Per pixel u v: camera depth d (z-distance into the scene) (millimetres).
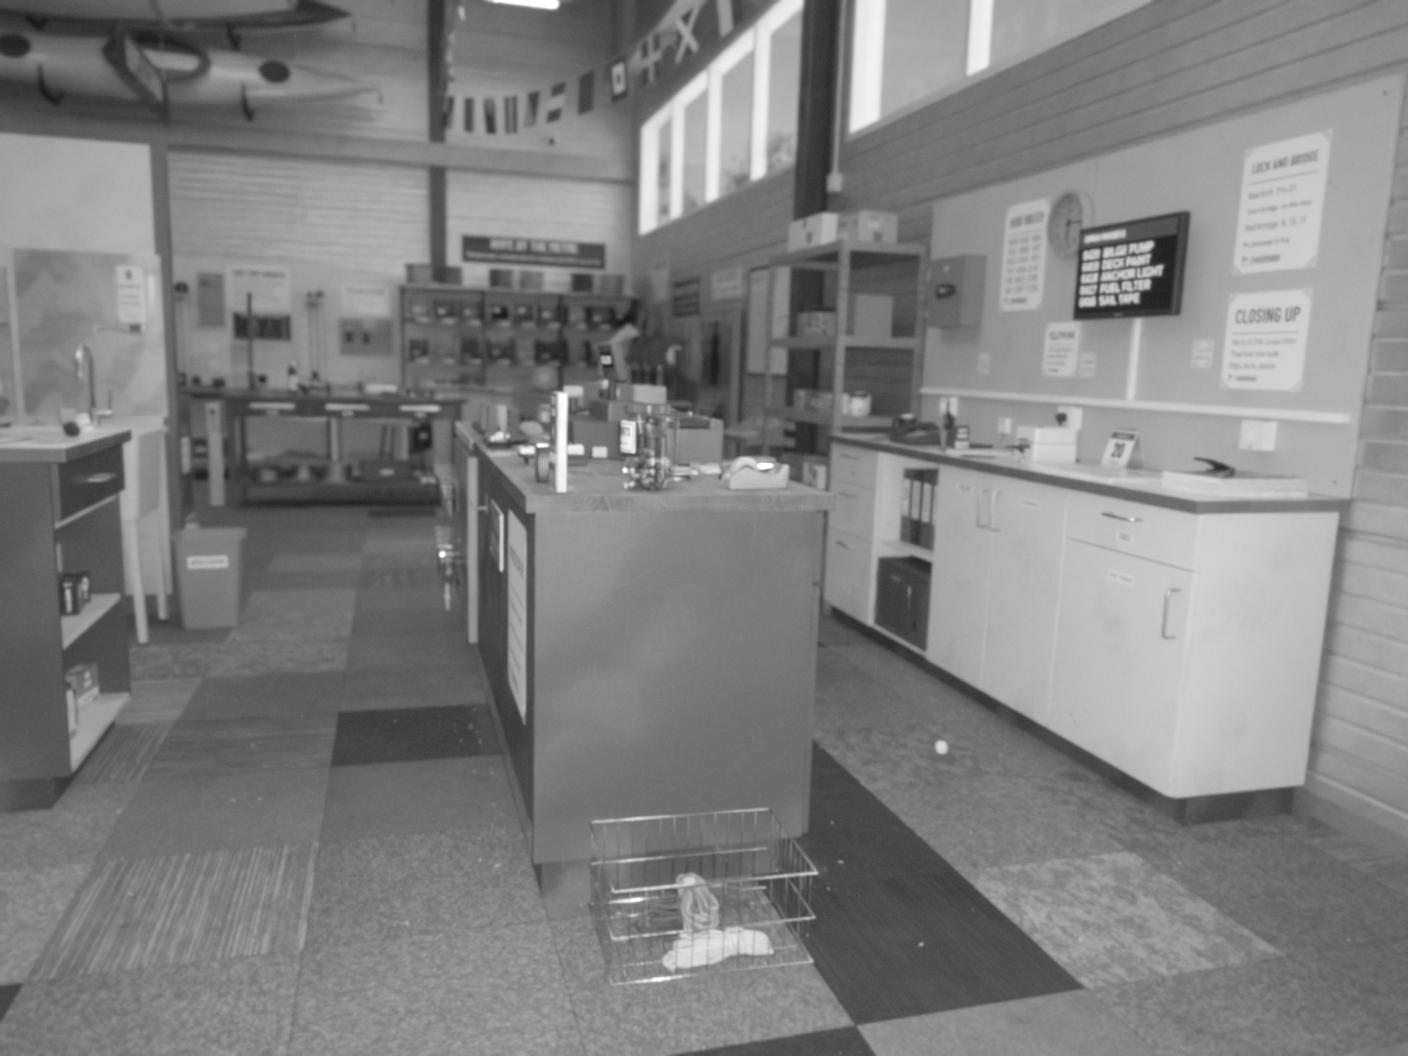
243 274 9983
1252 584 2779
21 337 4469
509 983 2044
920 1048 1887
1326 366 2859
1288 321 2976
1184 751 2807
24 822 2667
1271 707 2866
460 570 4281
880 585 4511
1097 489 3050
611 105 10887
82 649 3303
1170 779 2812
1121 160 3645
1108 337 3726
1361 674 2791
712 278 8369
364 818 2751
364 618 4834
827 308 5620
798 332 5797
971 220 4592
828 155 6095
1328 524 2818
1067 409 3887
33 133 4374
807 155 6127
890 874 2535
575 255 11028
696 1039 1892
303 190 10209
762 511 2357
